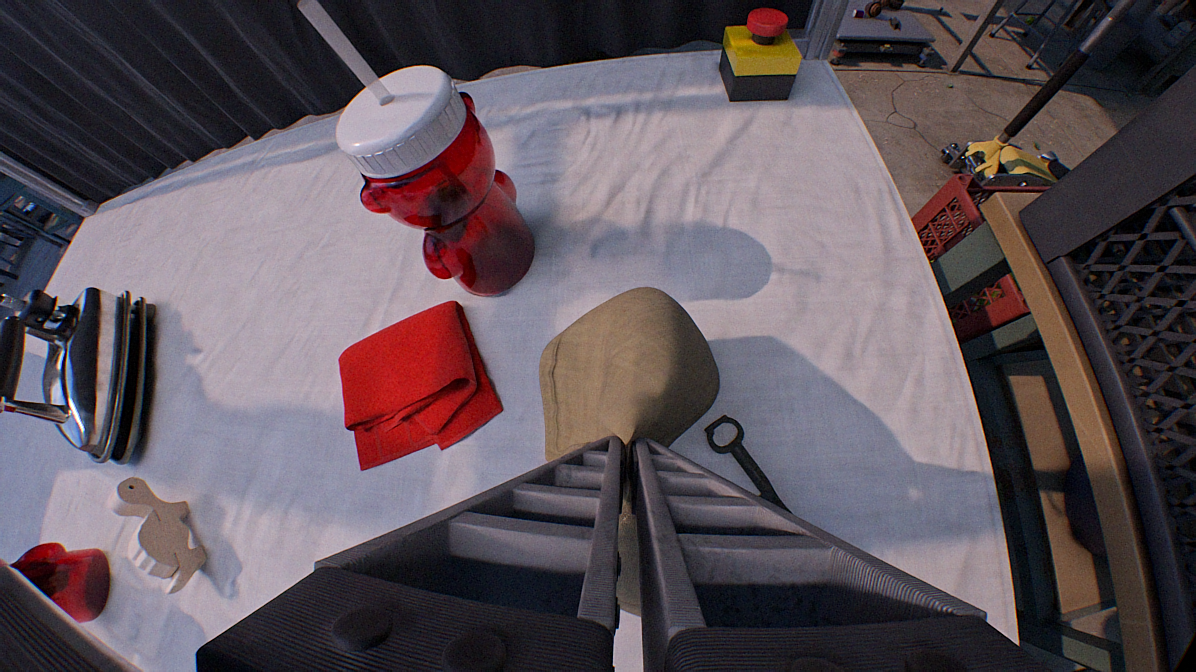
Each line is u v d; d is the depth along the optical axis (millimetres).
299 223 404
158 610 243
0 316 2138
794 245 288
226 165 512
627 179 342
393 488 262
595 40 427
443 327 284
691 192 324
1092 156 152
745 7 363
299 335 335
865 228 284
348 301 340
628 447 97
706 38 415
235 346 347
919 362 235
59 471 330
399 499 258
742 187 318
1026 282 214
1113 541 141
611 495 56
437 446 270
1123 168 135
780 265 283
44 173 513
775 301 272
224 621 234
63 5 260
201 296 392
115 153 511
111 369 309
